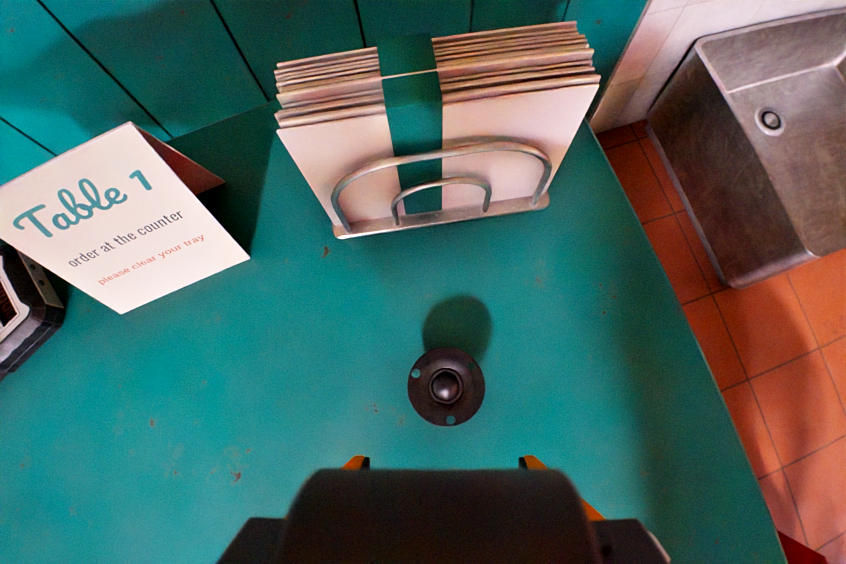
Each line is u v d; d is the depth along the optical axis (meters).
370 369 0.301
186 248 0.291
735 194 0.858
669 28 0.789
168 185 0.247
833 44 0.977
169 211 0.262
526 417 0.289
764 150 1.026
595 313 0.303
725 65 0.943
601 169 0.327
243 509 0.284
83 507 0.287
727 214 0.898
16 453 0.298
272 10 0.514
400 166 0.253
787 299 1.001
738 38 0.850
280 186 0.336
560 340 0.300
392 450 0.288
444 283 0.313
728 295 1.011
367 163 0.246
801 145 1.025
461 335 0.304
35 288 0.306
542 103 0.214
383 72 0.206
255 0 0.493
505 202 0.320
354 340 0.306
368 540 0.057
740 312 1.000
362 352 0.304
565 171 0.328
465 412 0.266
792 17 0.841
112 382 0.307
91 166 0.218
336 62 0.214
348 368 0.302
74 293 0.324
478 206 0.320
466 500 0.063
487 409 0.292
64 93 0.512
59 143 0.583
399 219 0.321
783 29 0.859
